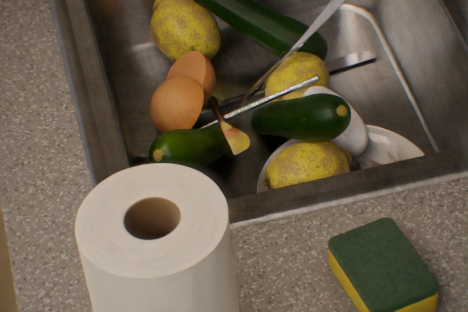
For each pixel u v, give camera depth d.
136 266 0.968
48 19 1.534
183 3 1.681
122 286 0.972
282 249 1.275
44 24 1.529
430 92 1.589
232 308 1.042
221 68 1.715
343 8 1.778
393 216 1.294
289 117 1.499
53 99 1.441
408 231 1.279
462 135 1.505
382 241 1.230
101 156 1.373
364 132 1.567
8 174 1.369
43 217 1.324
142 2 1.713
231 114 1.592
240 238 1.288
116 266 0.969
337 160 1.497
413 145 1.569
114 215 1.002
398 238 1.232
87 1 1.645
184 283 0.973
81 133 1.399
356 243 1.231
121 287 0.973
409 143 1.572
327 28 1.754
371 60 1.705
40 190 1.350
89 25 1.518
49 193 1.346
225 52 1.735
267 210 1.305
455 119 1.519
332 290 1.237
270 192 1.323
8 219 1.326
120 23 1.722
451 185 1.316
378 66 1.697
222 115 1.578
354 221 1.293
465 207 1.295
